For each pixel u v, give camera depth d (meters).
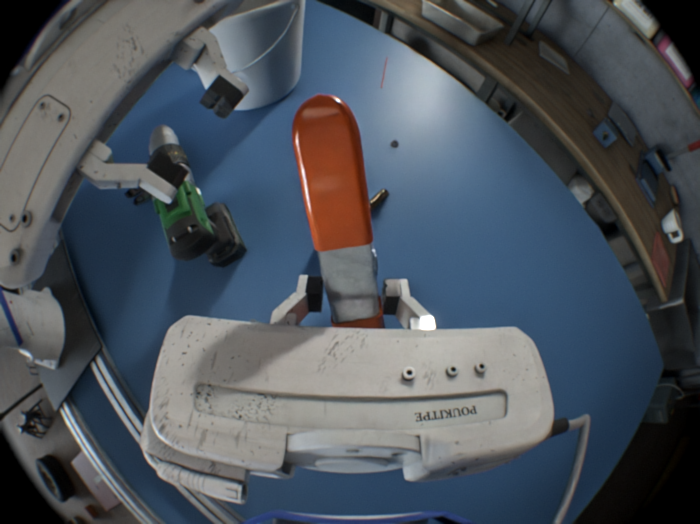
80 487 0.882
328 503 0.406
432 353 0.136
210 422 0.102
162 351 0.125
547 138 1.029
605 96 0.782
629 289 0.552
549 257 0.550
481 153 0.599
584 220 0.585
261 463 0.093
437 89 0.641
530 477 0.427
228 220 0.480
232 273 0.499
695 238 0.660
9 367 0.996
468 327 0.503
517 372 0.125
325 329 0.145
